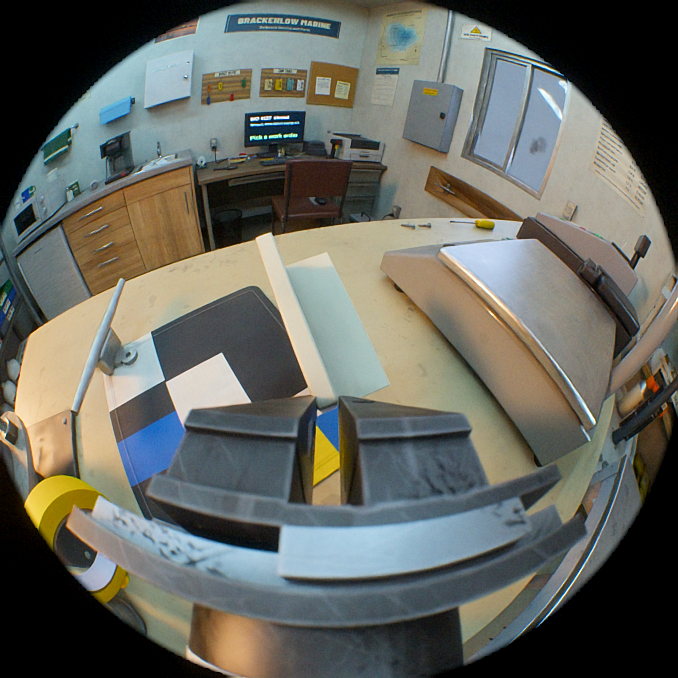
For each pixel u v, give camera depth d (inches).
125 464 6.23
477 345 9.45
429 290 10.99
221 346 10.00
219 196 73.70
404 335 11.58
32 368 7.00
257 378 9.32
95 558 3.14
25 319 38.15
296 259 14.39
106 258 48.74
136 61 17.57
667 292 7.51
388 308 12.59
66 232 34.56
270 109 58.23
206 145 58.41
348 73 54.56
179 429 7.58
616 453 12.54
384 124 61.86
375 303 12.71
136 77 23.46
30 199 19.12
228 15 18.14
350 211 79.92
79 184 38.47
